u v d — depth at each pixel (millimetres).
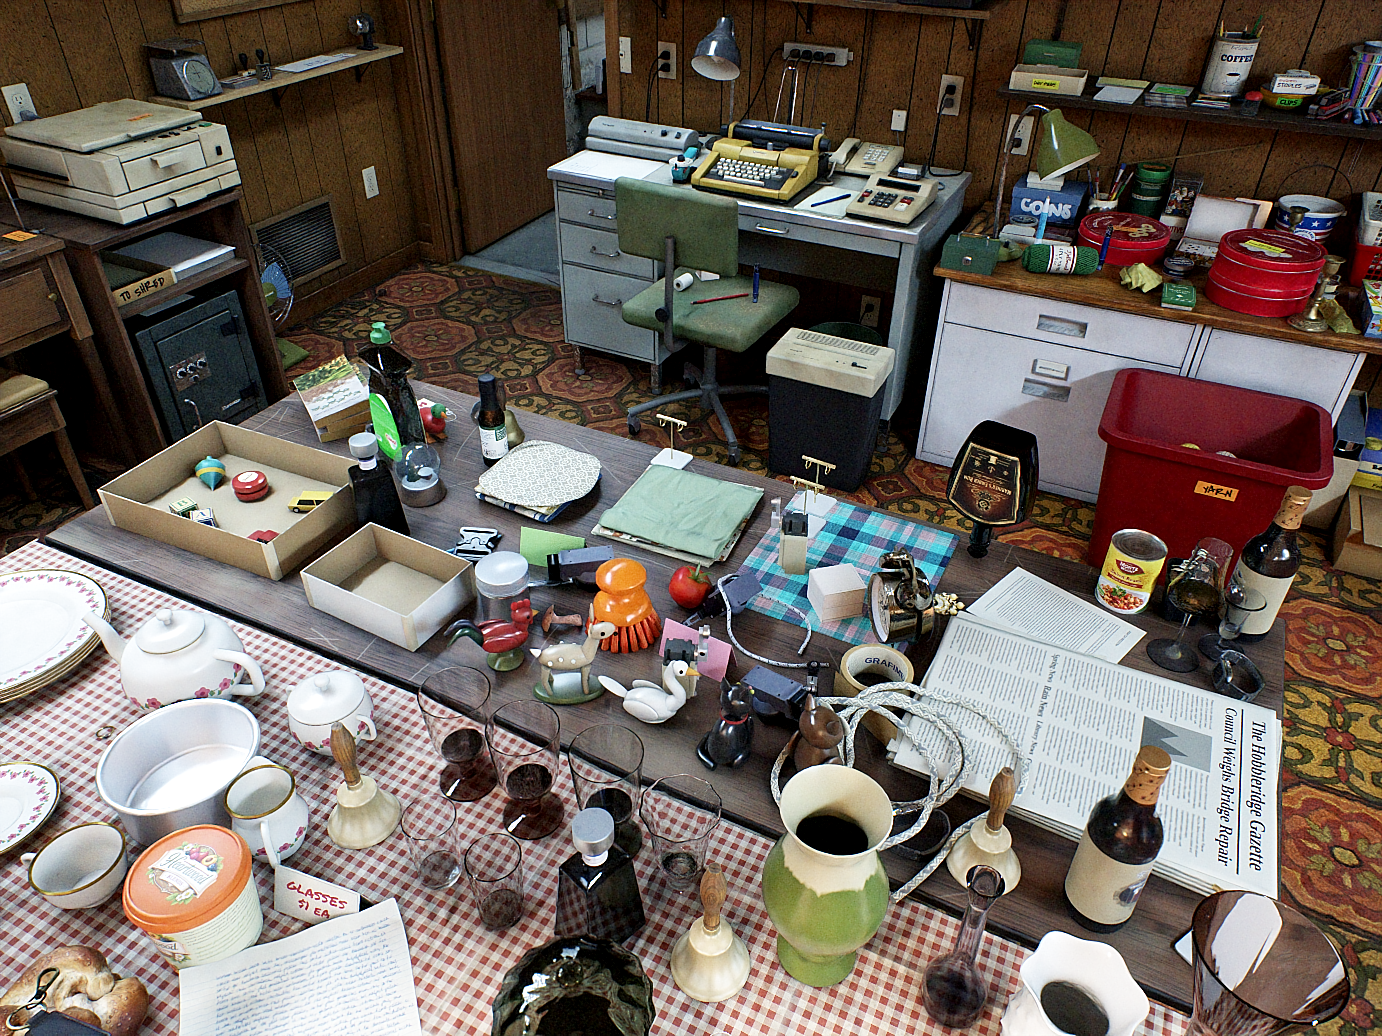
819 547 1614
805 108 3384
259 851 1101
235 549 1529
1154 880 1132
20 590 1454
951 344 2952
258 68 3346
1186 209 2957
